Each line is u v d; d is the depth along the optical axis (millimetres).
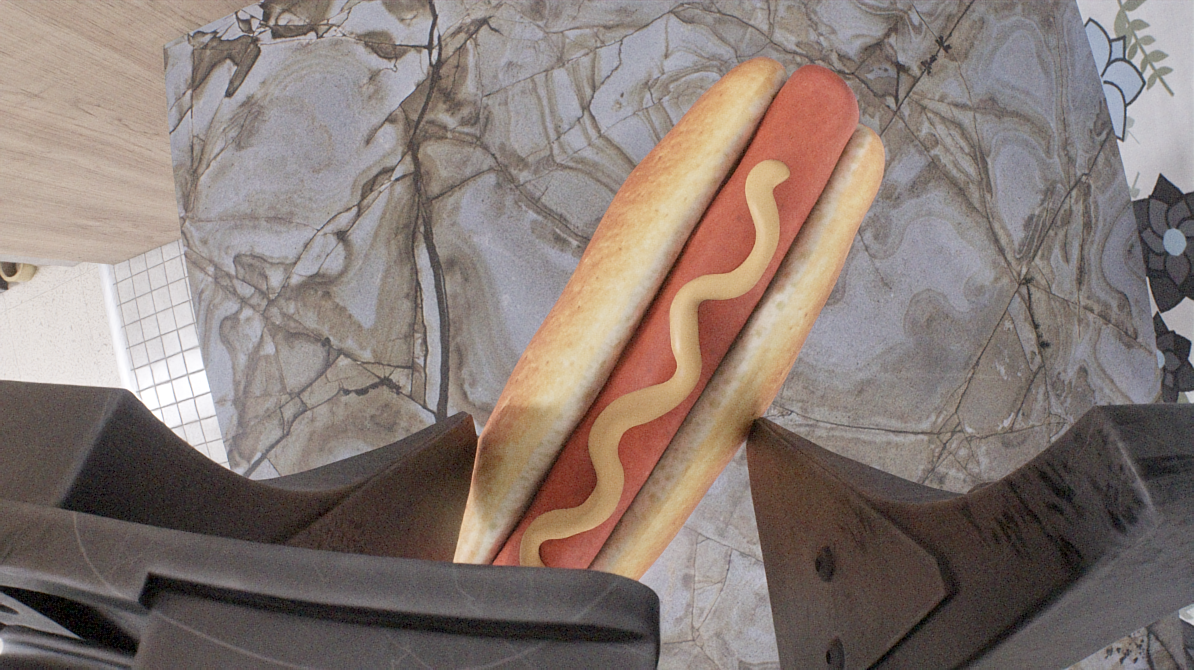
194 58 372
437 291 370
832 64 354
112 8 484
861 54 353
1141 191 335
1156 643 358
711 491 368
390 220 370
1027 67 347
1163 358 344
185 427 1330
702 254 139
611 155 363
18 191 765
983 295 355
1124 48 316
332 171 370
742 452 366
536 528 141
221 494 57
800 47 355
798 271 139
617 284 143
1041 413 356
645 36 359
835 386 362
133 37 542
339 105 369
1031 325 354
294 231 373
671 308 138
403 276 371
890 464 363
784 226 136
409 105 367
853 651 85
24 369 1351
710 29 357
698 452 145
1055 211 350
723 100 140
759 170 131
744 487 367
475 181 367
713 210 140
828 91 131
